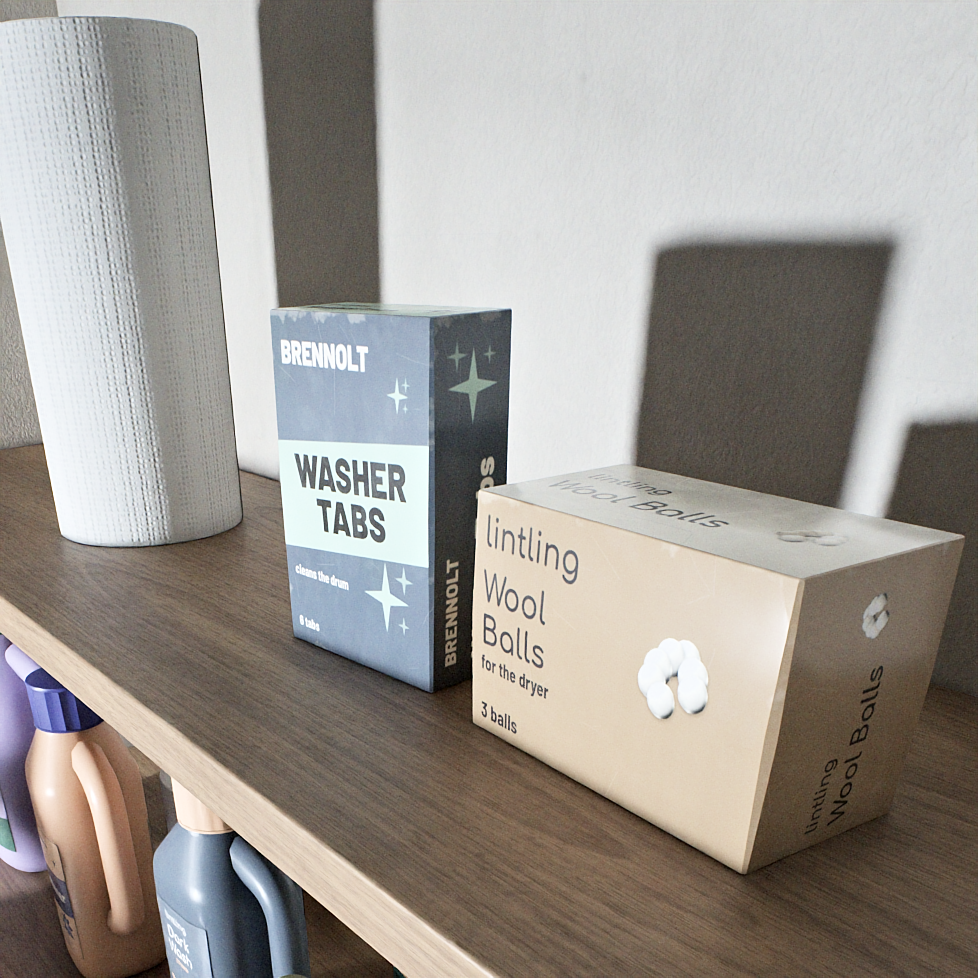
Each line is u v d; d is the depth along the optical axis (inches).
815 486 18.73
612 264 20.79
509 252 22.94
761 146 17.52
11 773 38.44
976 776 14.99
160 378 25.80
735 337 19.07
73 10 35.74
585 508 13.93
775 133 17.25
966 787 14.72
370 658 19.38
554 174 21.24
